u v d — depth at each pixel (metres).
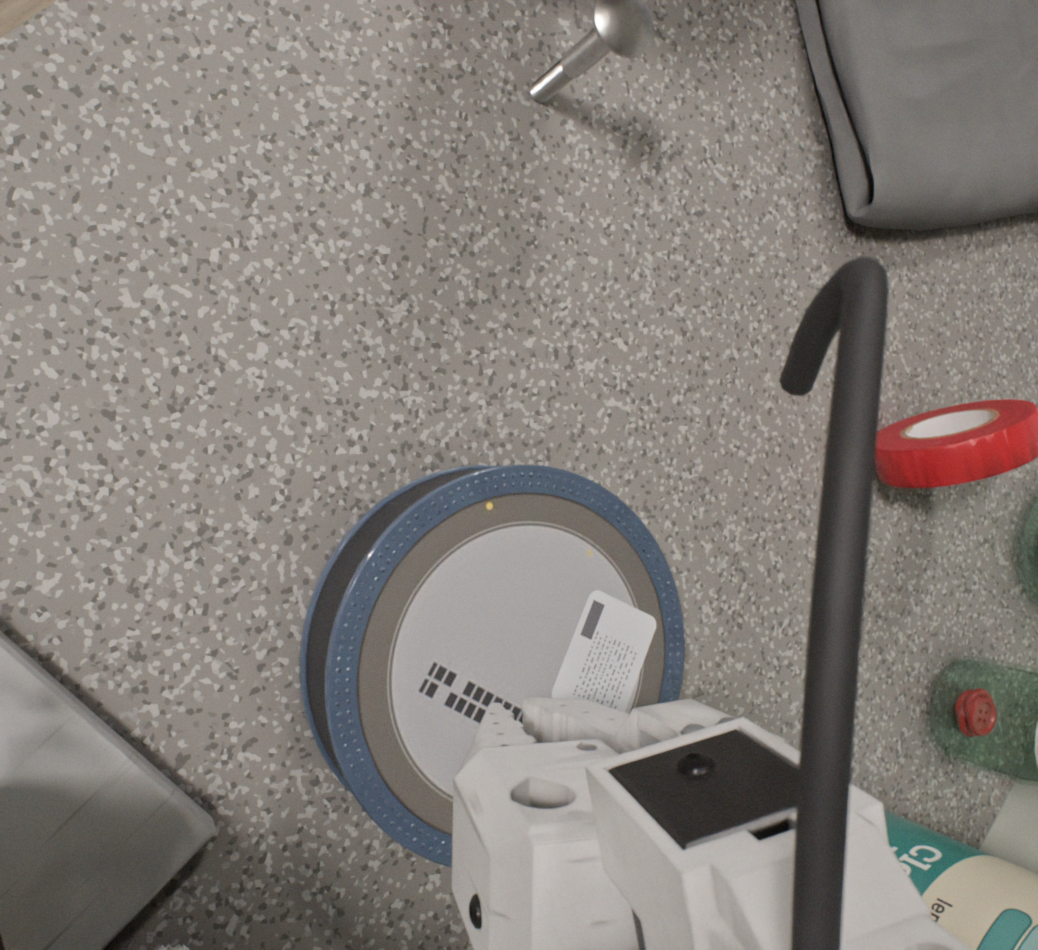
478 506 0.290
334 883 0.307
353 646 0.271
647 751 0.140
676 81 0.375
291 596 0.300
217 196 0.288
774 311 0.402
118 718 0.275
